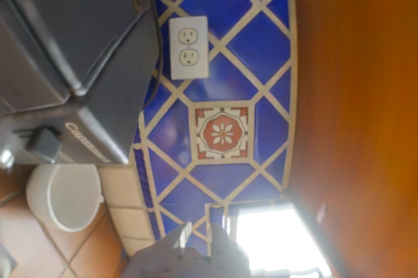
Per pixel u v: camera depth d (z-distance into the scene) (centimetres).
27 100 6.1
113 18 9.8
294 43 28.7
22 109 6.5
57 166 17.1
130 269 6.8
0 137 8.8
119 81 11.5
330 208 21.5
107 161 12.1
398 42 9.8
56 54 5.6
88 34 7.5
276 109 32.2
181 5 26.3
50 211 15.1
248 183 37.0
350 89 17.2
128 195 37.5
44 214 15.1
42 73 5.2
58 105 7.4
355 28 14.5
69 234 24.4
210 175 36.0
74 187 25.0
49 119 7.7
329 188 22.1
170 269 6.3
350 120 17.7
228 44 28.7
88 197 25.2
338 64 18.7
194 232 41.1
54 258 19.7
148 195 37.0
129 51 12.9
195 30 27.5
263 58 29.4
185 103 31.9
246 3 26.5
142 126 33.1
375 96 13.6
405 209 10.0
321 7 19.4
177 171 35.9
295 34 28.2
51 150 8.2
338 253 18.3
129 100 13.3
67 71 6.4
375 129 13.9
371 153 14.6
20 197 16.2
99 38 8.5
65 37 5.9
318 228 24.0
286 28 27.9
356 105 16.5
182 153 34.6
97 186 25.8
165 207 38.4
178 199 37.7
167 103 31.9
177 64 28.9
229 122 32.9
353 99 16.9
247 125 33.1
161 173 35.8
